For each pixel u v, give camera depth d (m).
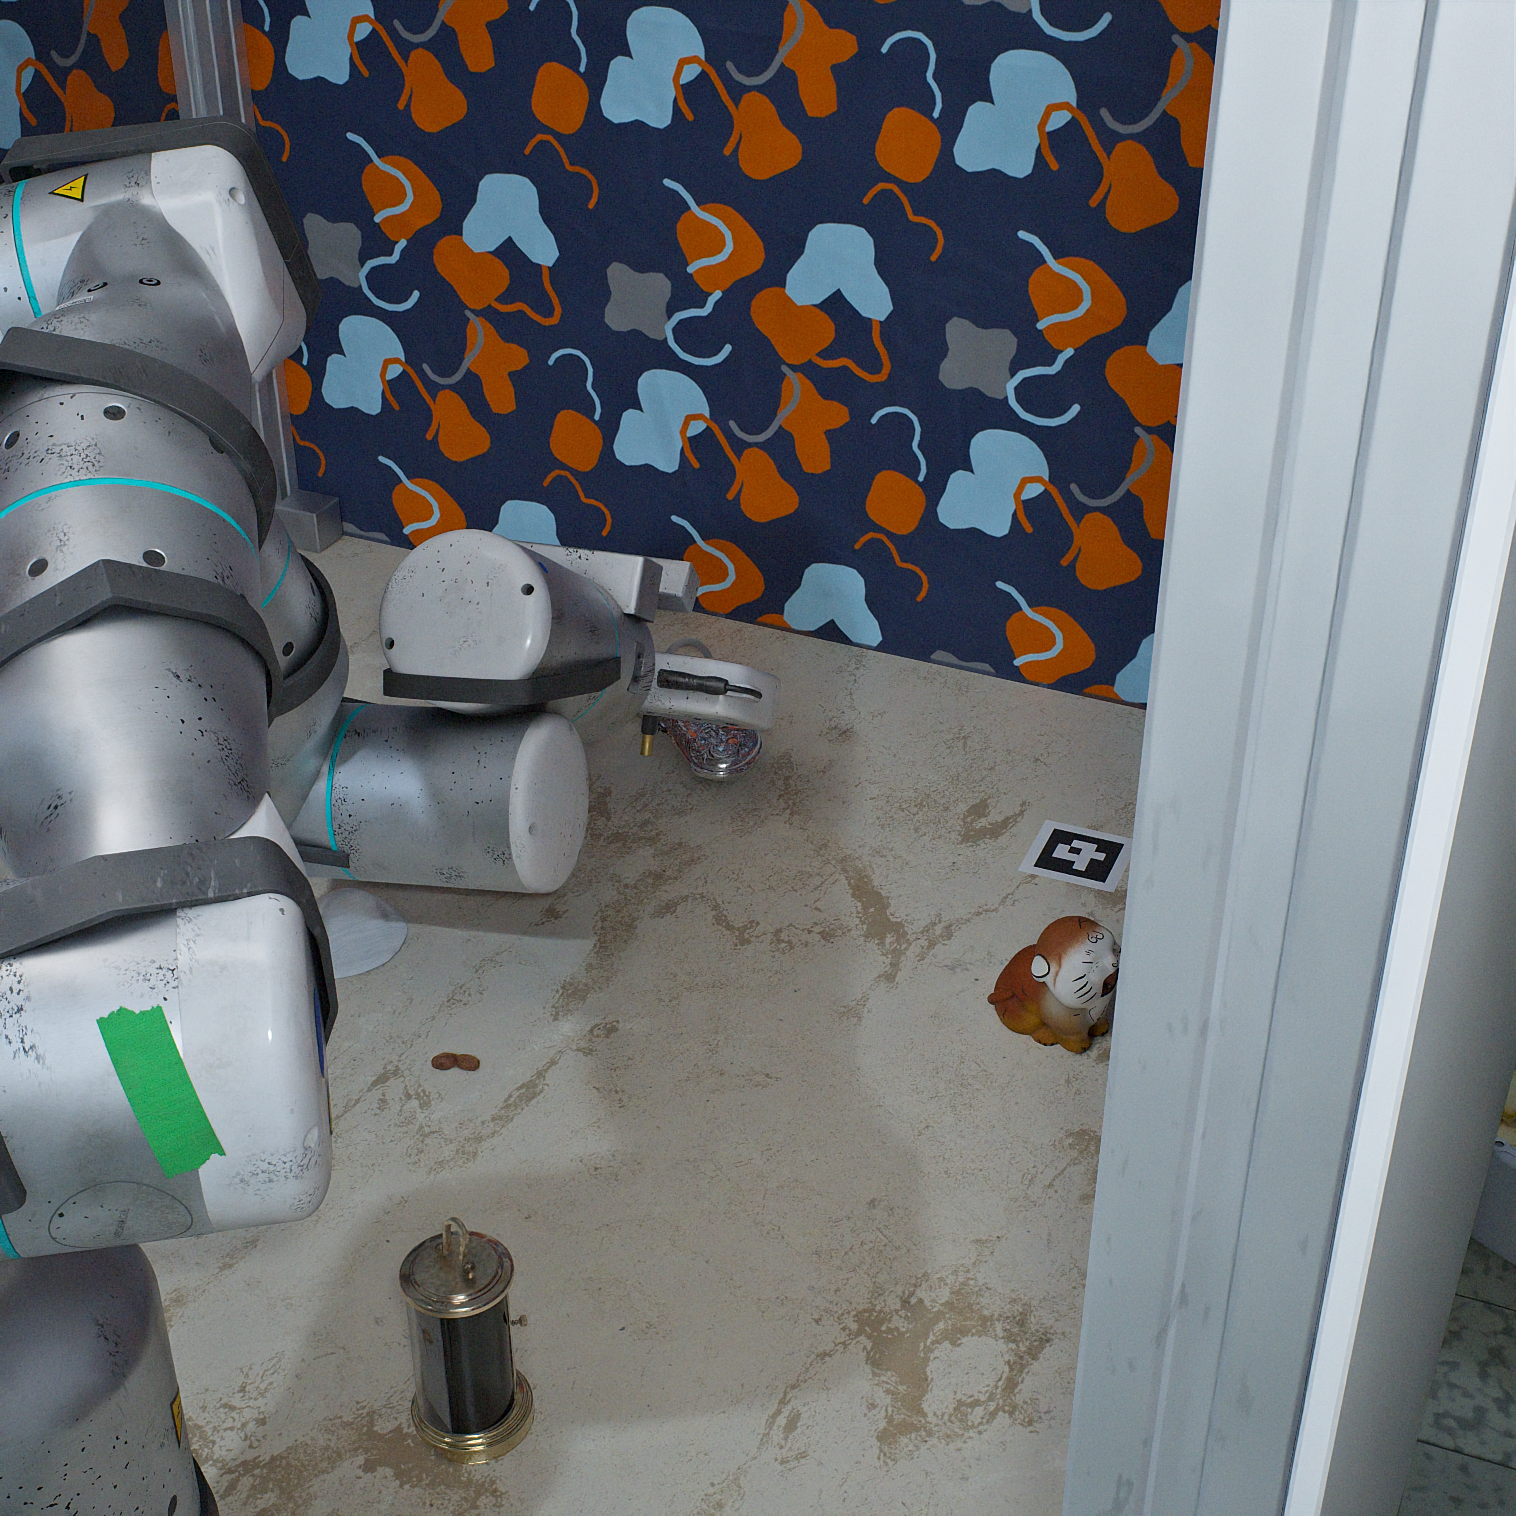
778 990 1.375
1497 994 0.691
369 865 1.257
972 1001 1.366
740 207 1.585
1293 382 0.302
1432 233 0.284
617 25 1.555
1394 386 0.295
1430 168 0.280
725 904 1.449
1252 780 0.344
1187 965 0.354
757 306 1.618
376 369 1.787
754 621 1.756
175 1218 0.703
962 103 1.481
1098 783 1.568
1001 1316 1.152
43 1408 0.741
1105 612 1.624
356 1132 1.268
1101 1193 0.385
